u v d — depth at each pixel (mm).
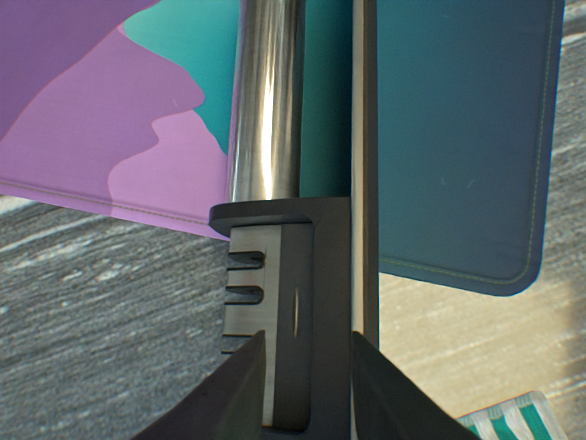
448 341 200
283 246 178
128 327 214
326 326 157
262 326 174
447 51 237
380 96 233
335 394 152
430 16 243
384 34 243
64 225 230
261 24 203
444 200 215
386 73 236
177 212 225
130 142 238
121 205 229
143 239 225
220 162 231
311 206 168
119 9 262
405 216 215
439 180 218
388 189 219
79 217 231
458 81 232
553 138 221
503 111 225
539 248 206
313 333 158
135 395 205
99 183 233
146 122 240
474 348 198
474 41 237
